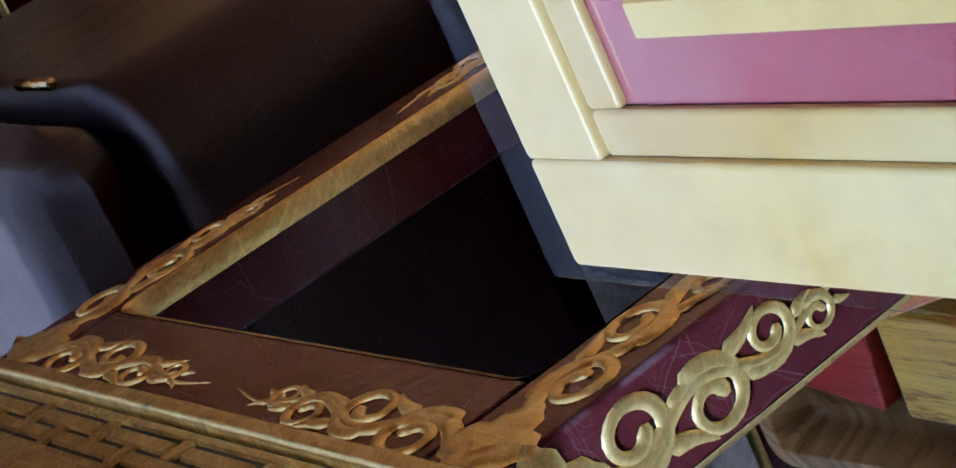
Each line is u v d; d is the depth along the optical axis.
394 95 1.300
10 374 0.970
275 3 1.289
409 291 1.311
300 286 1.107
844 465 1.207
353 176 1.119
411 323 1.313
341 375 0.847
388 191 1.133
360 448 0.724
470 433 0.741
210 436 0.811
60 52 1.378
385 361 0.840
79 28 1.429
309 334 1.275
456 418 0.759
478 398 0.770
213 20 1.283
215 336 0.954
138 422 0.854
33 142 1.211
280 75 1.264
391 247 1.303
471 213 1.333
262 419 0.841
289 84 1.264
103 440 0.858
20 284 1.256
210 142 1.237
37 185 1.198
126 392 0.876
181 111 1.236
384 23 1.298
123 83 1.246
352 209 1.121
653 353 0.741
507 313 1.351
